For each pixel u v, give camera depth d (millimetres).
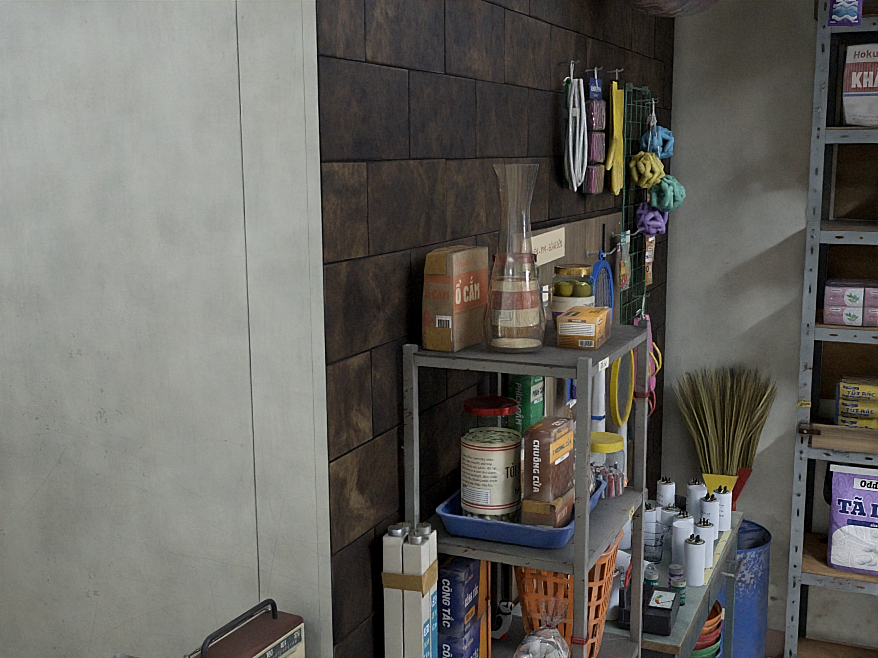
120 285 1703
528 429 1764
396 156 1727
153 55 1603
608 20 2835
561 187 2547
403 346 1763
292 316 1573
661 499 2925
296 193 1535
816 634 3714
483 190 2085
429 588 1735
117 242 1691
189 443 1695
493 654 2057
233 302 1614
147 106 1623
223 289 1618
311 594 1641
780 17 3441
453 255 1735
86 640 1866
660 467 3841
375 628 1766
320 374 1568
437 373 1938
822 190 3466
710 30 3539
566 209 2596
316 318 1555
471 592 1880
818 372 3563
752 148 3543
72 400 1788
